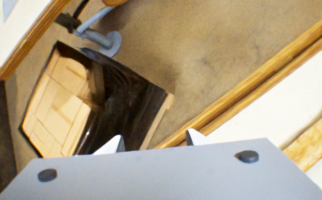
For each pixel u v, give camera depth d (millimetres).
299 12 1226
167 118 1514
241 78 1324
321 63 455
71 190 71
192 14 1582
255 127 499
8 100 2661
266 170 72
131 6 1900
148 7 1801
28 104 1523
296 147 411
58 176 80
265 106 497
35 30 1113
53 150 1293
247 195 62
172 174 76
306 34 448
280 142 467
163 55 1632
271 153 82
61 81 1385
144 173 78
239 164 78
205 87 1426
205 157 85
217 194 64
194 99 1446
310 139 401
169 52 1612
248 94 522
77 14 1660
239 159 80
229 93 507
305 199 57
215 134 541
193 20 1568
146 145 1512
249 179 69
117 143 168
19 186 75
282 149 462
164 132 1504
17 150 2346
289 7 1260
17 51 1154
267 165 75
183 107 1473
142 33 1774
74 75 1333
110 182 74
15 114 2506
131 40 1816
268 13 1316
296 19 1228
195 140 159
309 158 396
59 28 2389
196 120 533
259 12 1345
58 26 2408
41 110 1429
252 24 1353
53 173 78
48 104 1403
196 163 81
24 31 1141
